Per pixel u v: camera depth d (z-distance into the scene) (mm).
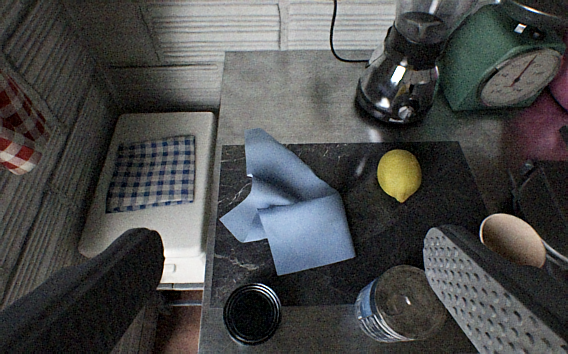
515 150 654
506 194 598
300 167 605
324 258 524
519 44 577
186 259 742
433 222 565
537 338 66
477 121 696
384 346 463
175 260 748
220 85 923
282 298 496
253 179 552
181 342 1223
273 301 465
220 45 809
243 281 510
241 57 807
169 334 1238
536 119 700
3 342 63
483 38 635
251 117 699
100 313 87
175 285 950
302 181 598
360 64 795
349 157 639
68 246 716
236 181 609
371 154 644
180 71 873
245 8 728
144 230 120
